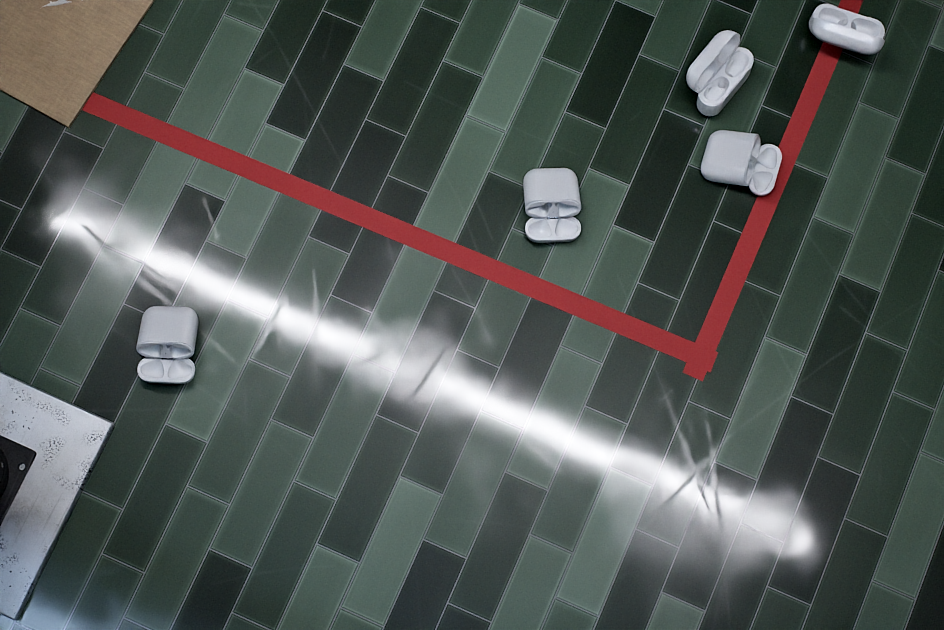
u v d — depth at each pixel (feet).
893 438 3.980
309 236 4.063
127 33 4.168
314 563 3.863
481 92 4.171
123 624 3.814
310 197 4.087
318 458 3.925
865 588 3.887
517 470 3.933
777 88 4.199
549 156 4.134
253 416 3.946
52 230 4.046
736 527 3.915
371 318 4.015
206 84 4.154
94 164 4.092
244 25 4.198
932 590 3.891
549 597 3.860
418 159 4.121
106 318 3.995
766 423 3.980
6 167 4.084
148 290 4.016
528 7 4.234
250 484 3.905
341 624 3.830
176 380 3.913
